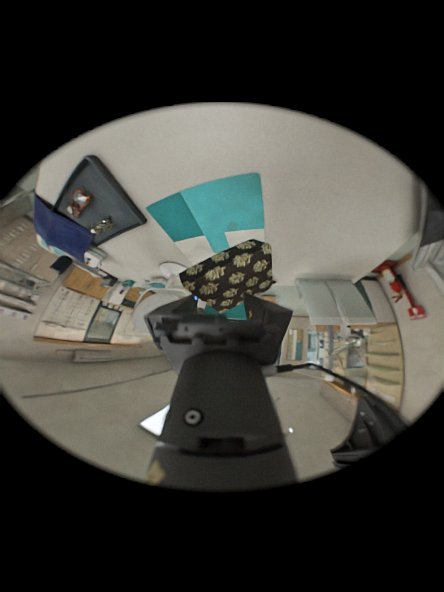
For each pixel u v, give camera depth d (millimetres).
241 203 147
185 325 60
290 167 66
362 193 59
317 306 265
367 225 104
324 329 1650
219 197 139
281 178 87
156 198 140
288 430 494
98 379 1006
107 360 1665
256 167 77
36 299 681
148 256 346
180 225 211
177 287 2370
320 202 106
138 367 2026
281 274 354
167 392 1330
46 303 869
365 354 753
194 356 61
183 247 290
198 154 62
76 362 1126
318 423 549
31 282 579
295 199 117
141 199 138
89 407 433
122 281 644
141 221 180
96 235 222
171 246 290
